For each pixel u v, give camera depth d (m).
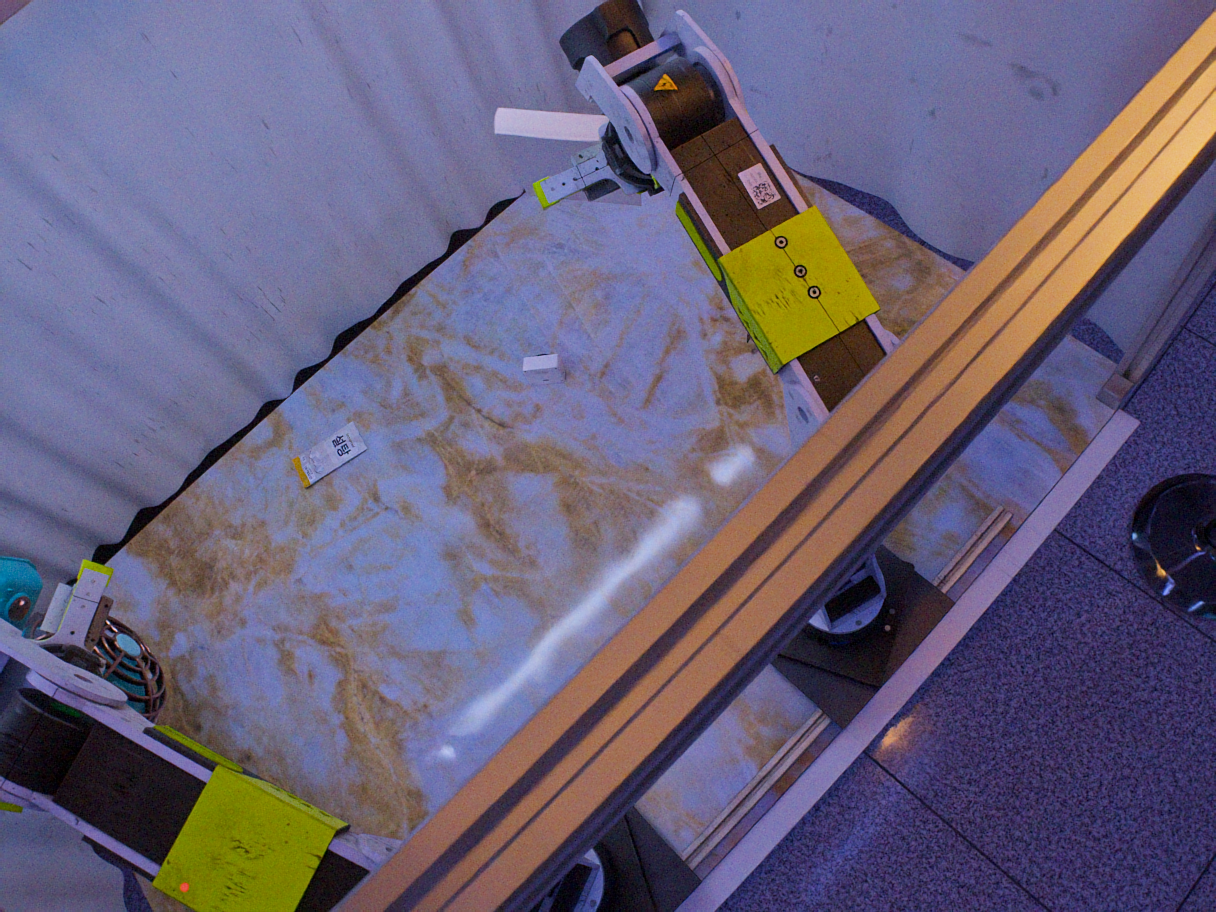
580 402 1.094
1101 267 0.222
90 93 0.773
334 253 1.117
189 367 1.066
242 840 0.402
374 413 1.155
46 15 0.709
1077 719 1.456
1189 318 1.749
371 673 0.986
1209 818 1.336
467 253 1.252
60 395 0.960
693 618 0.208
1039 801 1.411
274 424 1.183
